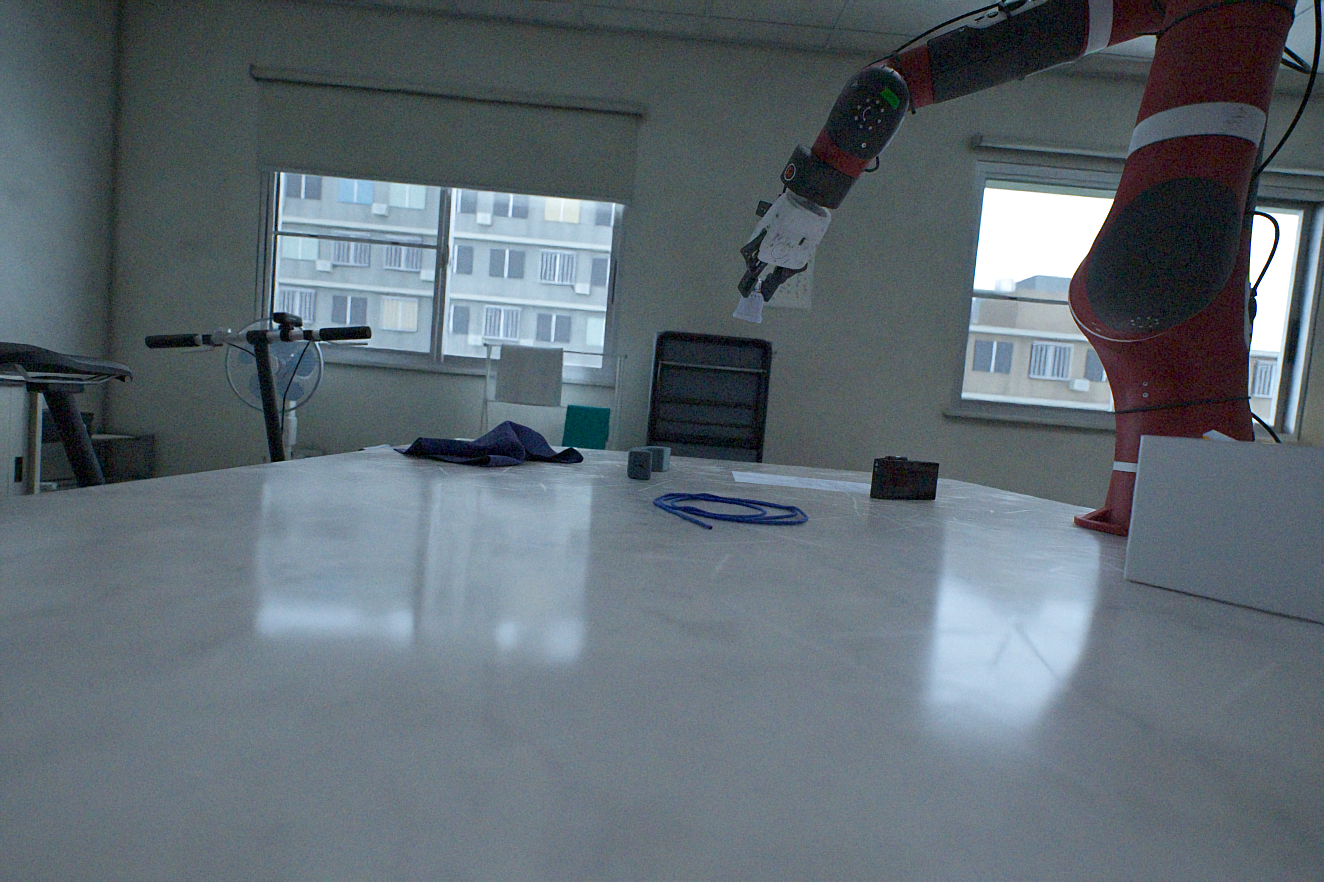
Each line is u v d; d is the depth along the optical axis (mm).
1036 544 645
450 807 153
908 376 3049
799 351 3036
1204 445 463
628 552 447
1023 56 831
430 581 337
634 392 3036
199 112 2941
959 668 275
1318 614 412
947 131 2989
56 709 182
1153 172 630
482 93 2899
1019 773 191
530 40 2943
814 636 301
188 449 3024
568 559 411
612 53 2950
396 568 356
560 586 348
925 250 3018
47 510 426
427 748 177
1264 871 156
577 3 2771
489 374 2988
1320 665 324
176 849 132
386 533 442
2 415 2177
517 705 207
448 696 209
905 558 512
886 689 246
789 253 965
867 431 3061
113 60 2900
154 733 174
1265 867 157
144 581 298
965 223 3014
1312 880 154
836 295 3024
